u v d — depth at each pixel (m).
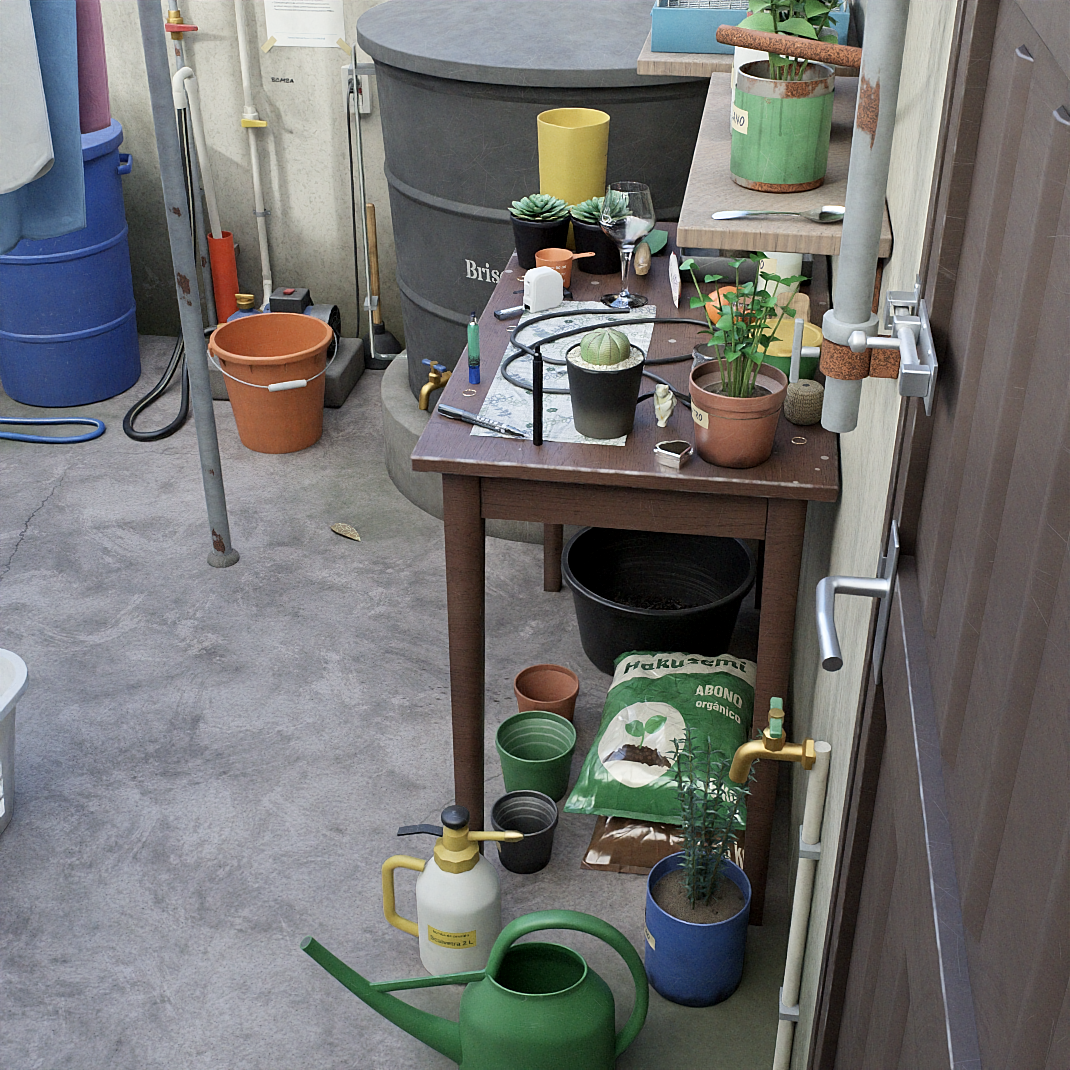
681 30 2.059
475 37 2.795
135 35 3.806
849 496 1.677
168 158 2.683
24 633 2.912
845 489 1.746
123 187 4.031
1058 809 0.631
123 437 3.675
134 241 4.110
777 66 1.446
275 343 3.686
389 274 4.039
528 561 3.149
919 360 1.106
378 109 3.804
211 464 3.015
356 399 3.869
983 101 1.008
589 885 2.296
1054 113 0.727
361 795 2.484
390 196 3.175
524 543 3.216
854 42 2.136
